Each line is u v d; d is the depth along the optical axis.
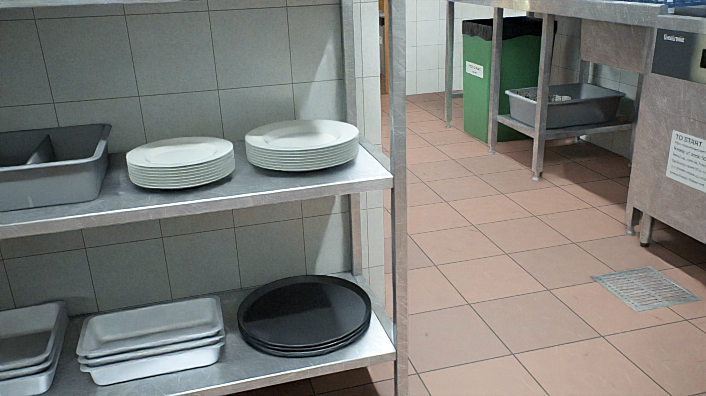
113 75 1.586
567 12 2.724
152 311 1.588
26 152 1.508
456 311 2.089
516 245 2.539
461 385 1.734
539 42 3.730
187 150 1.451
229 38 1.629
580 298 2.140
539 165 3.213
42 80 1.548
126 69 1.589
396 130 1.356
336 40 1.704
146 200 1.303
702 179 2.107
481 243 2.568
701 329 1.949
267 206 1.814
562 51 3.994
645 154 2.353
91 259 1.731
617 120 3.399
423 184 3.250
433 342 1.928
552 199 2.990
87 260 1.729
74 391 1.461
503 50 3.687
